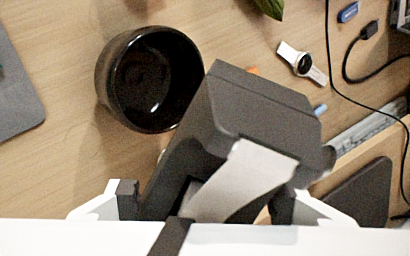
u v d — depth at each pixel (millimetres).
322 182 535
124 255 116
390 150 596
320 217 143
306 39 570
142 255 115
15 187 422
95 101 436
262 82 153
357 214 587
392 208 664
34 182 431
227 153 110
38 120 406
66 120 426
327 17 572
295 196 155
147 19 434
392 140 589
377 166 568
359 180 557
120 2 412
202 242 119
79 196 466
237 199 138
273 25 529
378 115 713
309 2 548
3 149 402
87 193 471
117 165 479
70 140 436
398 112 730
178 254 106
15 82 382
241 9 494
